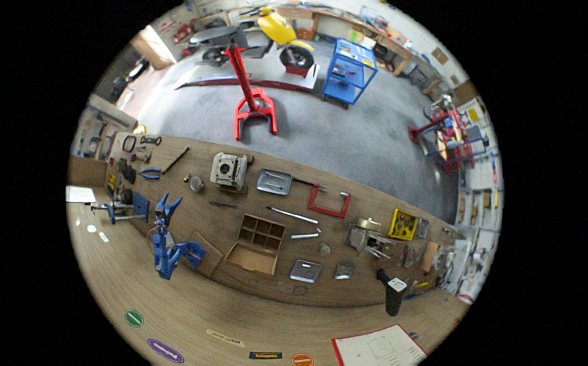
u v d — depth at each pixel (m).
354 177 1.441
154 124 1.467
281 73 1.316
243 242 0.487
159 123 1.466
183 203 0.528
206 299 0.371
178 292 0.325
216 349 0.161
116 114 0.799
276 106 1.469
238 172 0.453
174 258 0.346
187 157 0.536
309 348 0.241
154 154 0.537
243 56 1.002
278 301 0.514
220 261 0.520
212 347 0.163
